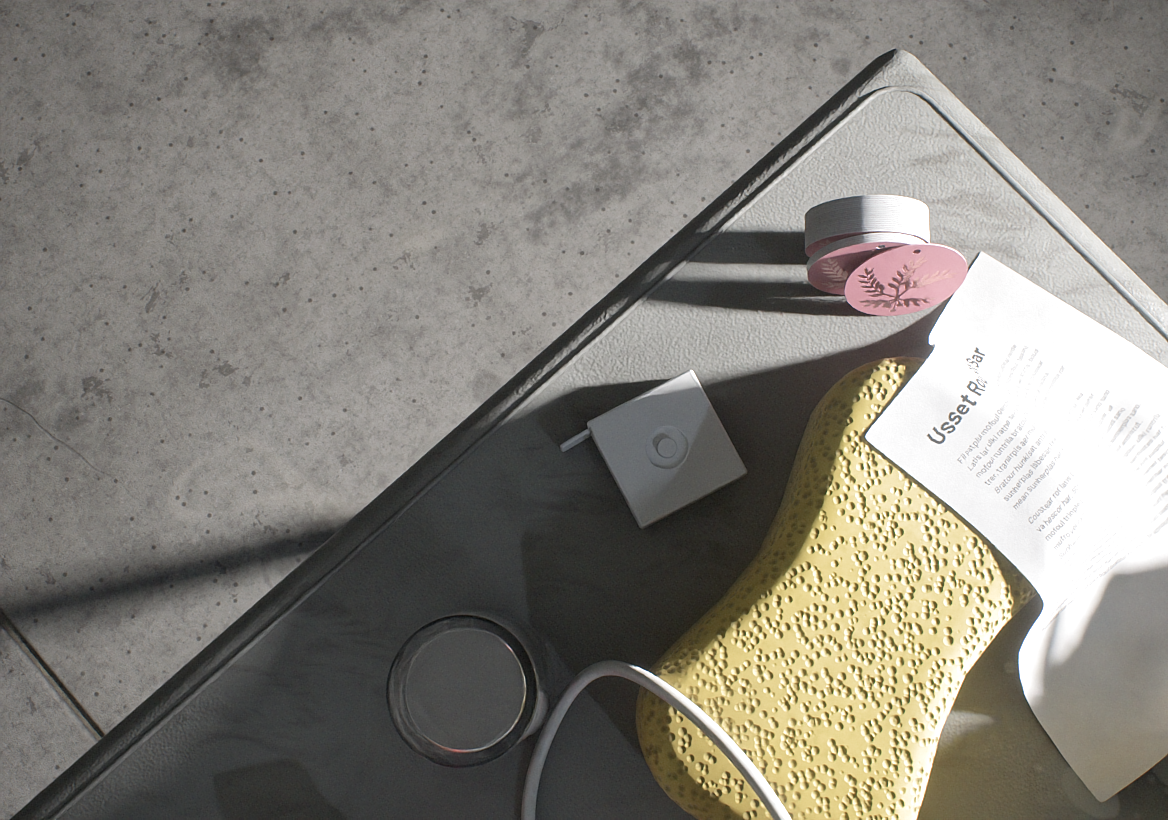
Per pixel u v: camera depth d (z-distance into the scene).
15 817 0.551
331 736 0.551
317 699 0.554
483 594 0.561
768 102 1.384
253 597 1.299
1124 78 1.387
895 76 0.600
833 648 0.499
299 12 1.403
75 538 1.310
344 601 0.561
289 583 0.564
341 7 1.404
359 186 1.370
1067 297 0.582
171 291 1.352
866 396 0.515
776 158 0.595
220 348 1.342
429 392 1.333
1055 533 0.504
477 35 1.398
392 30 1.399
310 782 0.548
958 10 1.401
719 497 0.568
